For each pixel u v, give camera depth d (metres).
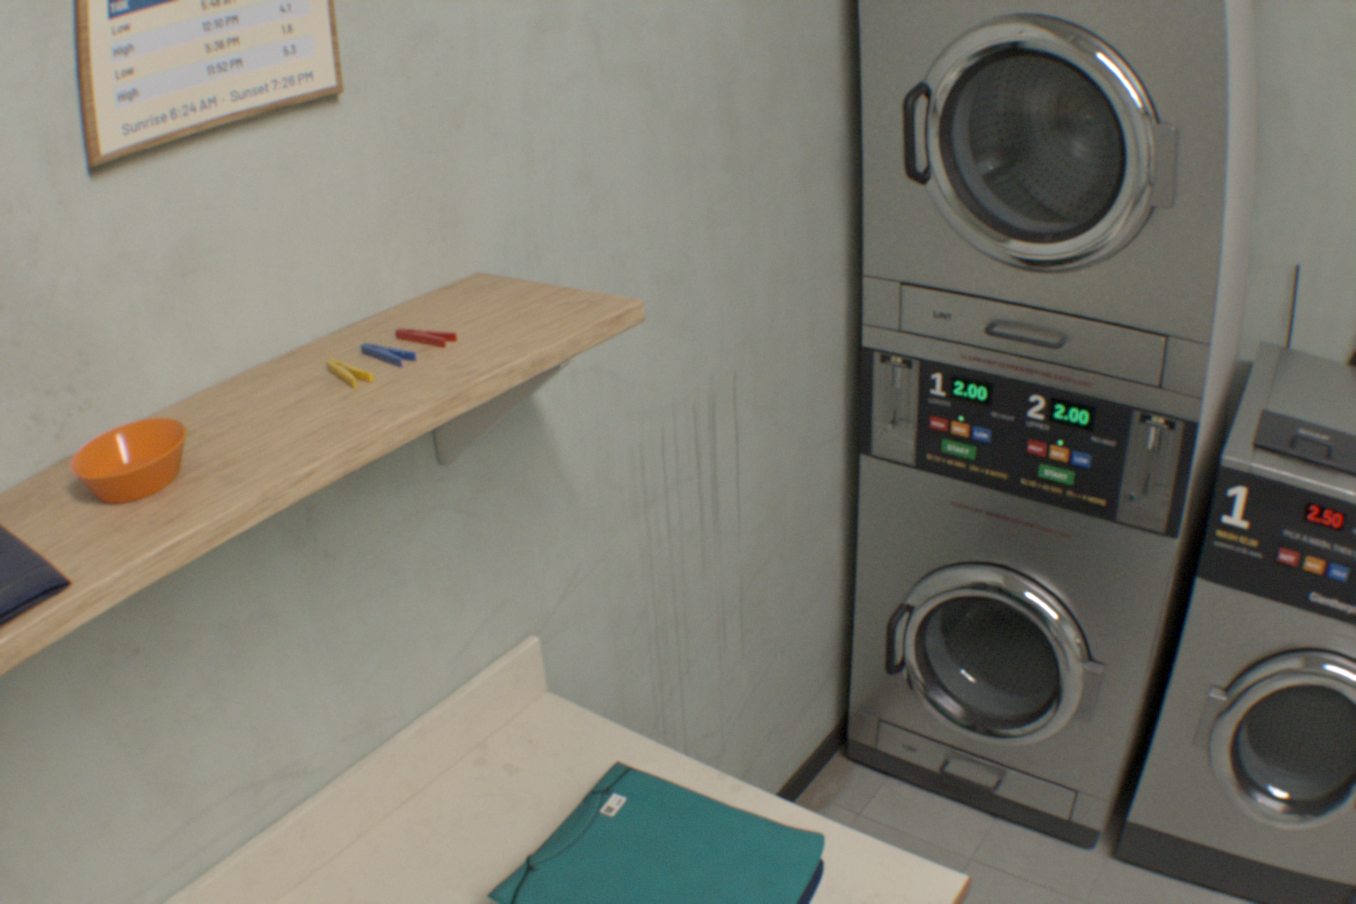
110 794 0.965
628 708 1.768
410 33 1.061
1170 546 1.779
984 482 1.981
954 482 2.029
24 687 0.858
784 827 1.185
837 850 1.219
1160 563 1.806
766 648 2.145
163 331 0.920
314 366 0.996
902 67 1.720
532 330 1.036
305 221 1.025
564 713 1.486
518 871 1.164
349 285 1.095
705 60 1.498
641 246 1.490
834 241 1.959
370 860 1.239
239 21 0.866
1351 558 1.529
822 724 2.514
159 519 0.736
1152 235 1.570
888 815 2.402
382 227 1.110
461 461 1.305
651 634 1.769
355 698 1.246
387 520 1.226
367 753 1.284
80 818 0.933
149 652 0.984
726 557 1.912
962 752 2.304
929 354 1.945
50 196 0.777
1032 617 1.985
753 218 1.711
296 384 0.958
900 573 2.209
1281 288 2.108
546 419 1.417
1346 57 1.708
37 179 0.759
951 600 2.116
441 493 1.289
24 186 0.749
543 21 1.215
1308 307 2.077
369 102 1.046
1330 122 1.833
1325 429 1.682
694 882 1.134
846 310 2.068
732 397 1.793
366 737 1.276
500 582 1.421
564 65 1.267
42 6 0.690
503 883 1.142
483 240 1.239
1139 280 1.619
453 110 1.144
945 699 2.234
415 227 1.148
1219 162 1.436
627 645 1.717
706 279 1.643
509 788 1.353
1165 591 1.822
